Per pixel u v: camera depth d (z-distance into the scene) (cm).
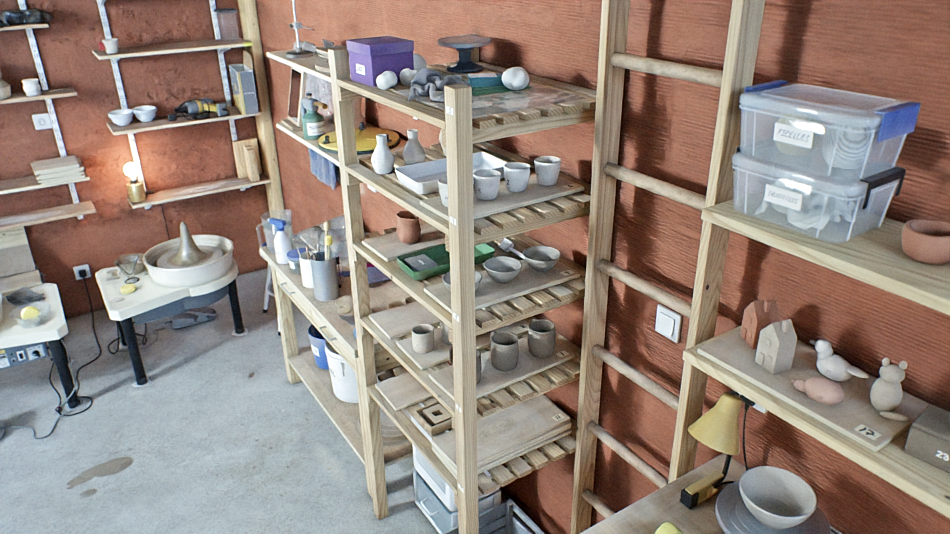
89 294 431.0
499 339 210.1
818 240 120.4
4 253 390.5
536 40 202.5
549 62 200.0
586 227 203.9
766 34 141.1
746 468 169.7
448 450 212.4
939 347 127.4
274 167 450.3
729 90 135.9
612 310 203.1
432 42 252.0
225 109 411.3
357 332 244.3
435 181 189.7
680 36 159.1
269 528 275.5
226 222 461.9
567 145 202.1
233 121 439.7
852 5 125.6
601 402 218.6
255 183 442.7
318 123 288.7
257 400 350.9
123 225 427.6
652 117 172.2
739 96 137.9
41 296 352.5
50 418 339.9
